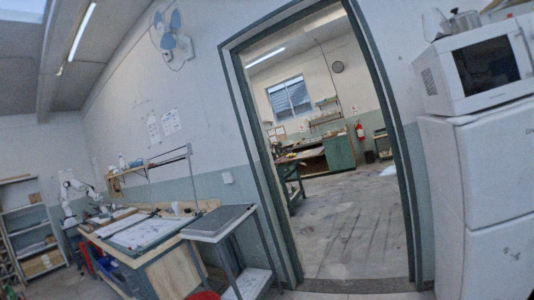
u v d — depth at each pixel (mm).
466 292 394
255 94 5672
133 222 1733
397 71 909
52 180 2795
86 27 1680
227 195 1571
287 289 1400
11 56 1318
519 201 318
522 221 309
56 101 2760
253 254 1526
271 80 5379
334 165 4248
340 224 2194
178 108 1739
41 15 1253
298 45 4358
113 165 2755
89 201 3345
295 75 5062
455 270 510
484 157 378
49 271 2118
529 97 334
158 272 1027
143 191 2306
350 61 4340
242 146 1437
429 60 553
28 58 1502
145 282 903
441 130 556
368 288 1135
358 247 1653
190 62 1603
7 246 1510
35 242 2120
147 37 1907
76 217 3009
